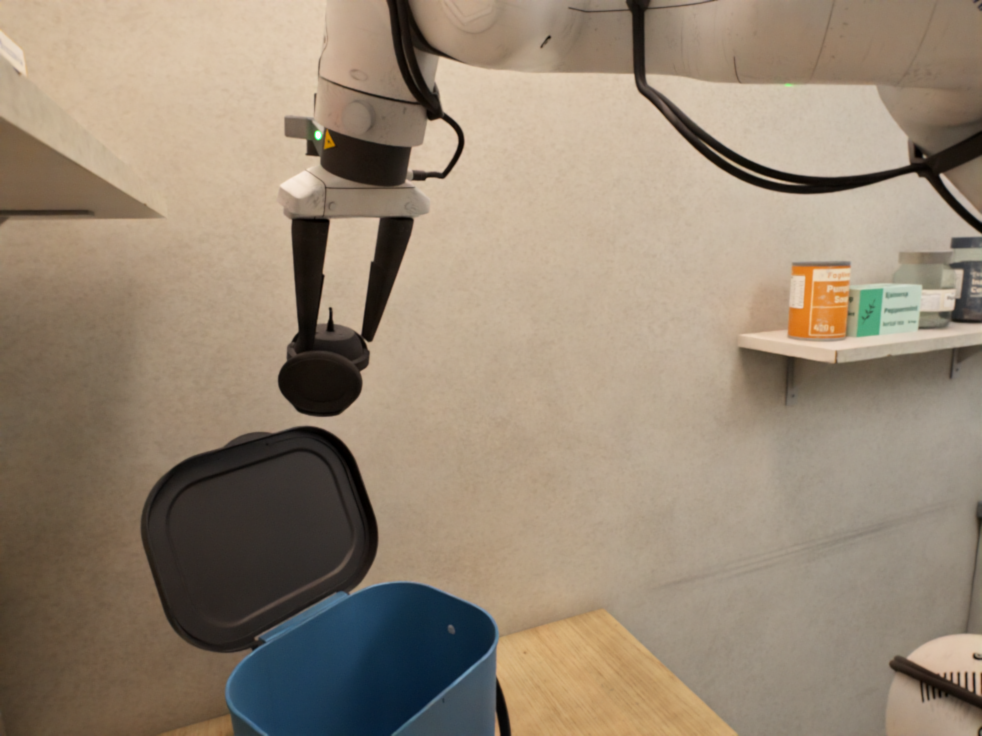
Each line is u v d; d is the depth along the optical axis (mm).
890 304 908
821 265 852
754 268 949
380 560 793
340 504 668
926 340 869
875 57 299
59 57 585
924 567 1245
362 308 732
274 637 554
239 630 551
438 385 784
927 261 938
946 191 382
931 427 1179
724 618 1050
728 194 908
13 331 606
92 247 619
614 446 904
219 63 635
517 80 758
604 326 864
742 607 1063
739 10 308
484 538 846
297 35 658
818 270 855
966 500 1262
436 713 476
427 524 810
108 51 598
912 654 360
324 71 393
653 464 937
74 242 613
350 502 674
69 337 625
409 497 794
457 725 501
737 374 972
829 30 294
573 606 924
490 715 543
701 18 355
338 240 709
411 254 743
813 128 948
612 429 898
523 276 804
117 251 628
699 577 1012
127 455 662
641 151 840
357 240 717
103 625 681
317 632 588
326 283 711
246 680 527
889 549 1192
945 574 1277
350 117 378
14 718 662
